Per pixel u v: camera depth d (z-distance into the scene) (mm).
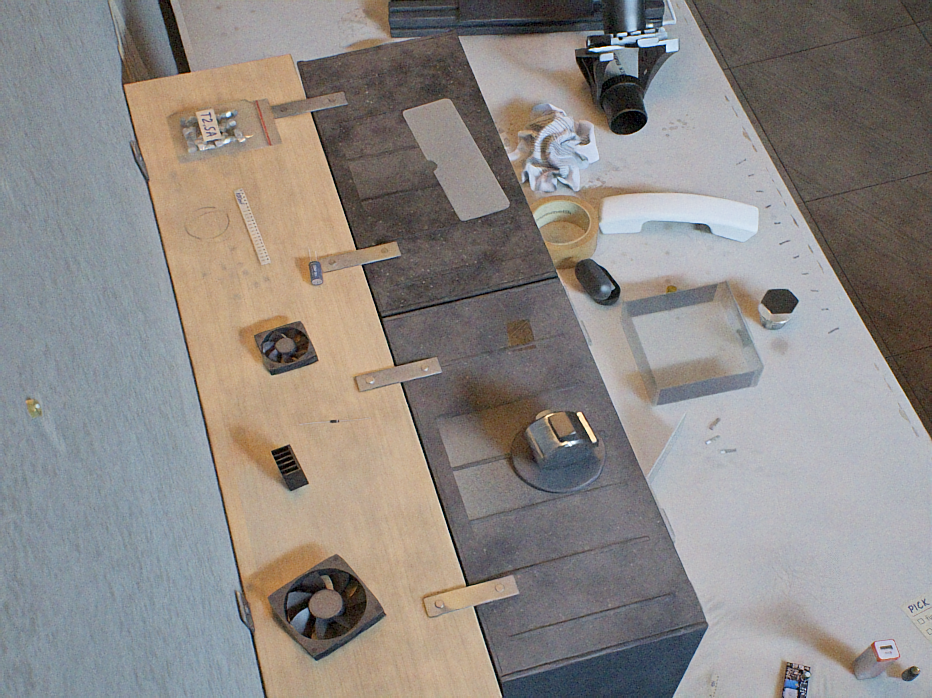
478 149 1016
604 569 825
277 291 947
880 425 1444
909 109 2668
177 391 817
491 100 1719
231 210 989
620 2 1571
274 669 795
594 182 1641
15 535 399
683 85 1724
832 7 2826
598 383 899
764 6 2835
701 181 1637
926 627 1318
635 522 842
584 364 908
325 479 864
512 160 1653
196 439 834
